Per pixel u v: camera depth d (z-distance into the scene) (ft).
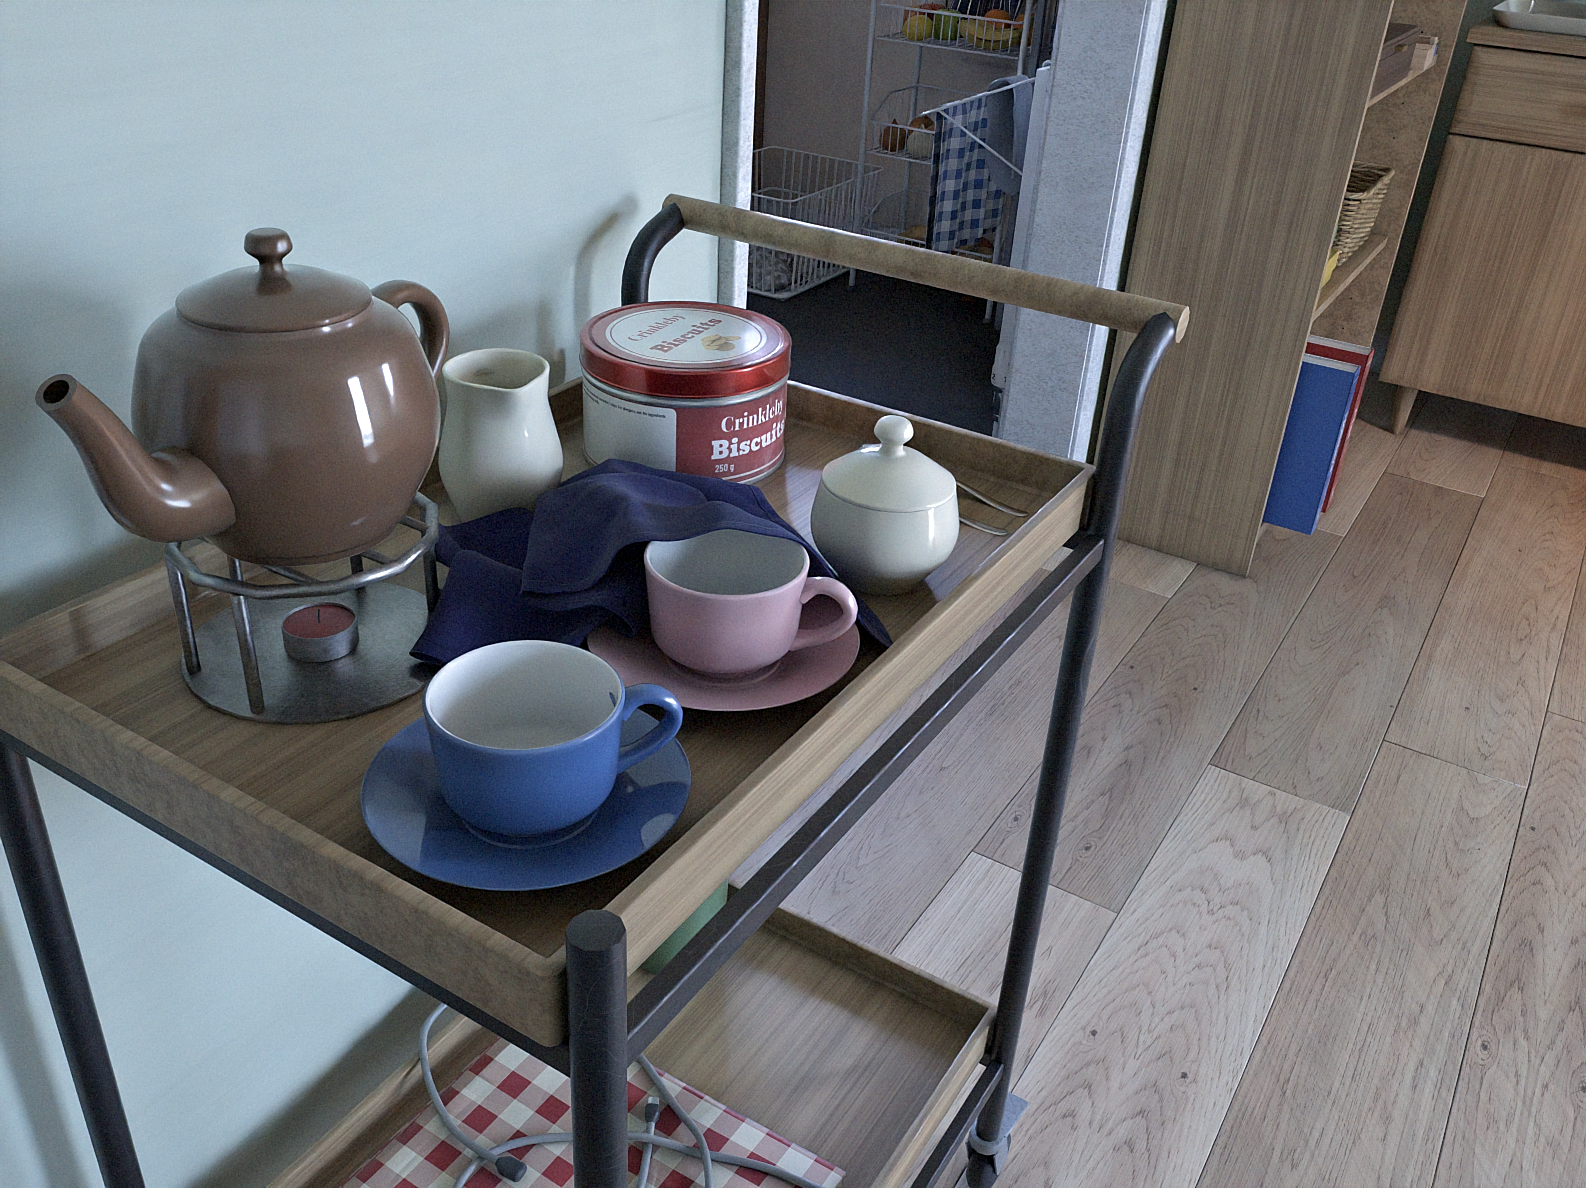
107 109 2.312
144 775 1.996
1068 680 3.208
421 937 1.760
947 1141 3.613
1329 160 6.631
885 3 11.788
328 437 1.992
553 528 2.482
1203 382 7.404
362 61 2.730
